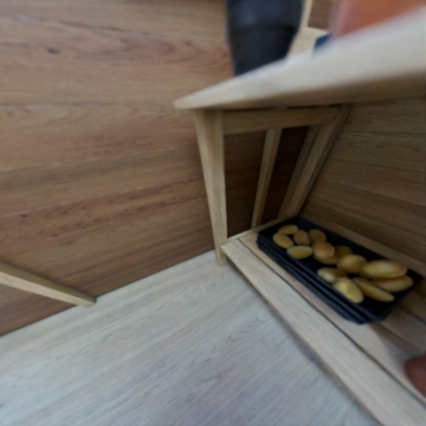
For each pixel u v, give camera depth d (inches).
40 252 17.41
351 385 11.92
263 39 7.72
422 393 11.18
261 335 21.61
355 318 14.23
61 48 9.52
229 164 21.55
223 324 23.00
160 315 24.52
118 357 20.41
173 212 22.65
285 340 20.99
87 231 18.36
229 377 18.30
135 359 20.15
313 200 30.53
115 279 26.68
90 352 21.01
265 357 19.63
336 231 29.44
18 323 23.03
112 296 27.64
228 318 23.64
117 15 9.66
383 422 10.45
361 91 5.70
